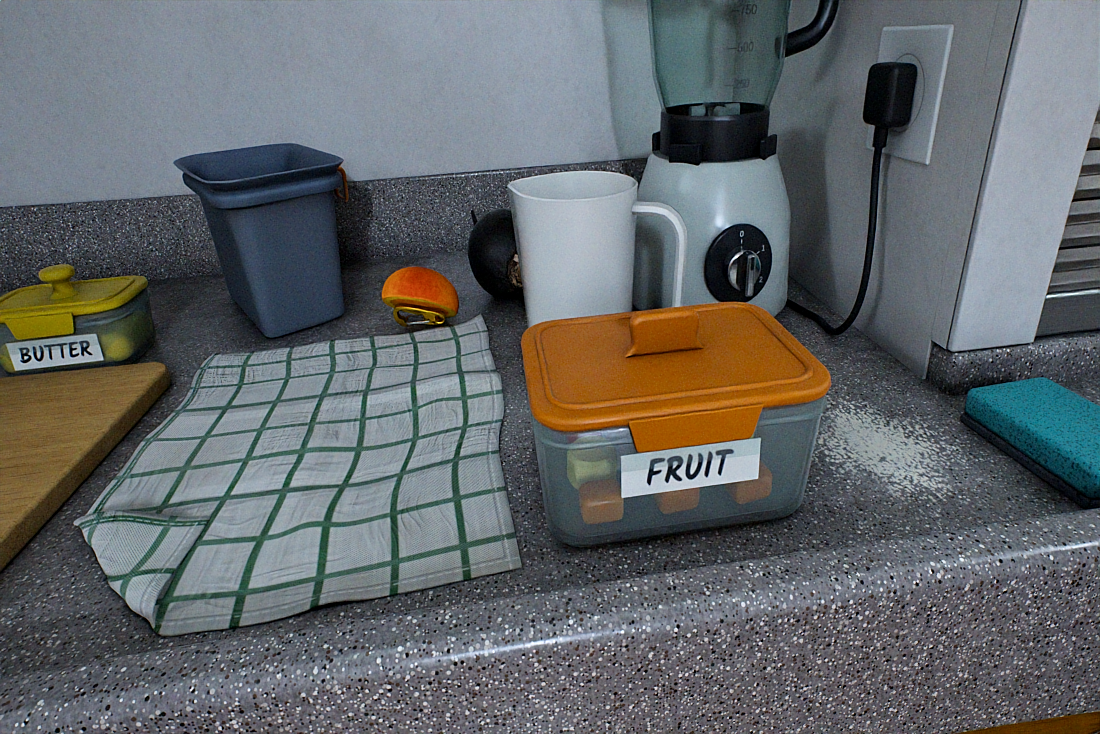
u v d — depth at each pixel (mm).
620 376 348
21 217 763
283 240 596
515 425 467
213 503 403
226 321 674
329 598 324
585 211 445
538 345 383
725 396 324
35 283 792
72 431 457
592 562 344
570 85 798
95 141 748
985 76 413
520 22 764
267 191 563
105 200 772
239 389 535
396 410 492
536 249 468
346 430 470
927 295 483
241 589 337
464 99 787
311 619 319
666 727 294
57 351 563
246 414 498
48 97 726
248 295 629
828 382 334
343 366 564
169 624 318
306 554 356
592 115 815
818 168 629
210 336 640
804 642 286
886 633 291
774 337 381
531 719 279
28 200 761
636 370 353
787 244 578
